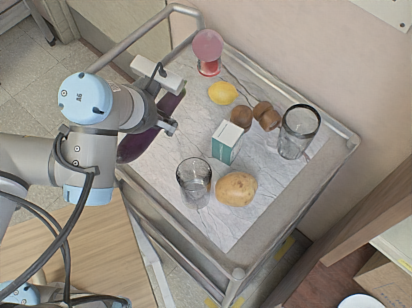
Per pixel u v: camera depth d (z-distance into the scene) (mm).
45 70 2106
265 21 868
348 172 1053
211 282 1087
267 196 838
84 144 482
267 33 892
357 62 761
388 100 772
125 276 816
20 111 1999
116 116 501
